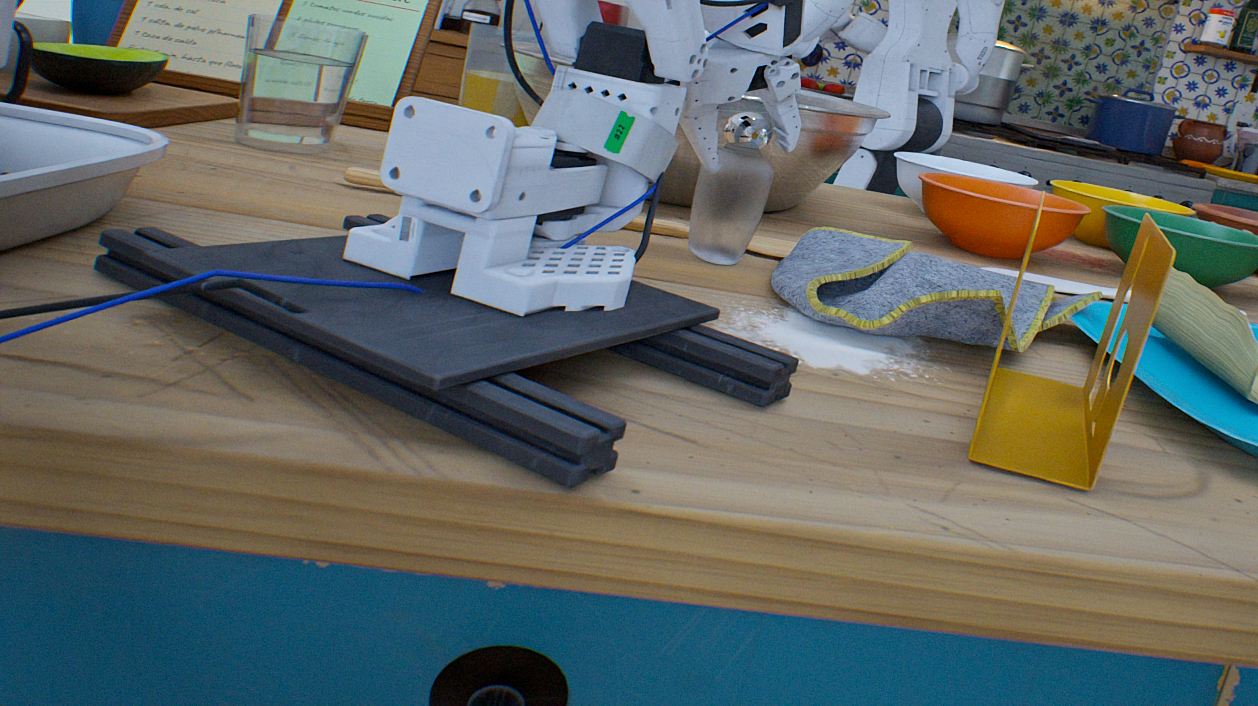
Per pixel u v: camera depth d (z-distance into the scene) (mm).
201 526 279
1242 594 320
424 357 311
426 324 340
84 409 286
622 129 433
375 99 892
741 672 347
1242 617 321
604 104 428
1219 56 3305
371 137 826
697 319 416
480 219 372
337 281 349
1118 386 379
